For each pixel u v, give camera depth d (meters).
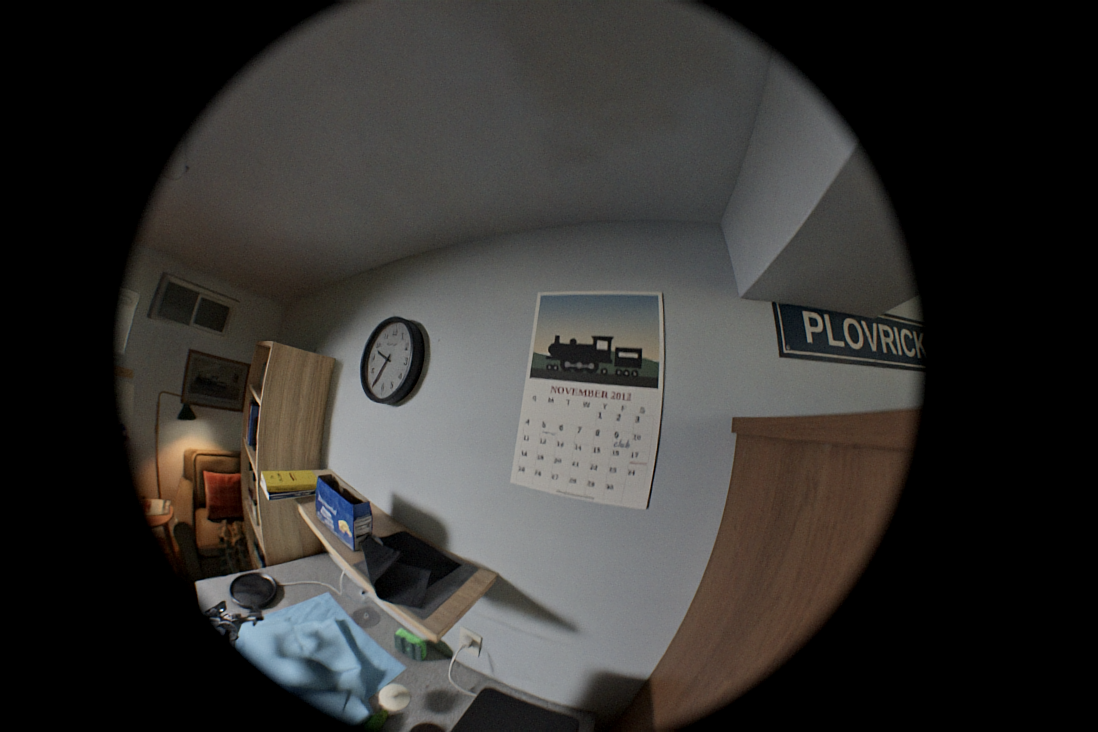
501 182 0.453
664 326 0.420
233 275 0.935
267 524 0.493
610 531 0.368
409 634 0.375
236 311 1.144
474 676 0.314
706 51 0.095
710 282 0.396
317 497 0.425
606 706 0.191
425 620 0.240
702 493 0.321
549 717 0.116
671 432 0.374
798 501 0.129
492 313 0.583
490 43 0.155
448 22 0.117
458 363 0.588
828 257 0.161
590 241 0.526
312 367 0.763
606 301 0.472
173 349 0.648
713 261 0.399
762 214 0.232
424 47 0.151
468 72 0.204
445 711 0.179
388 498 0.586
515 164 0.399
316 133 0.264
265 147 0.243
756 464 0.237
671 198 0.394
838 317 0.241
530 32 0.136
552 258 0.555
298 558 0.566
